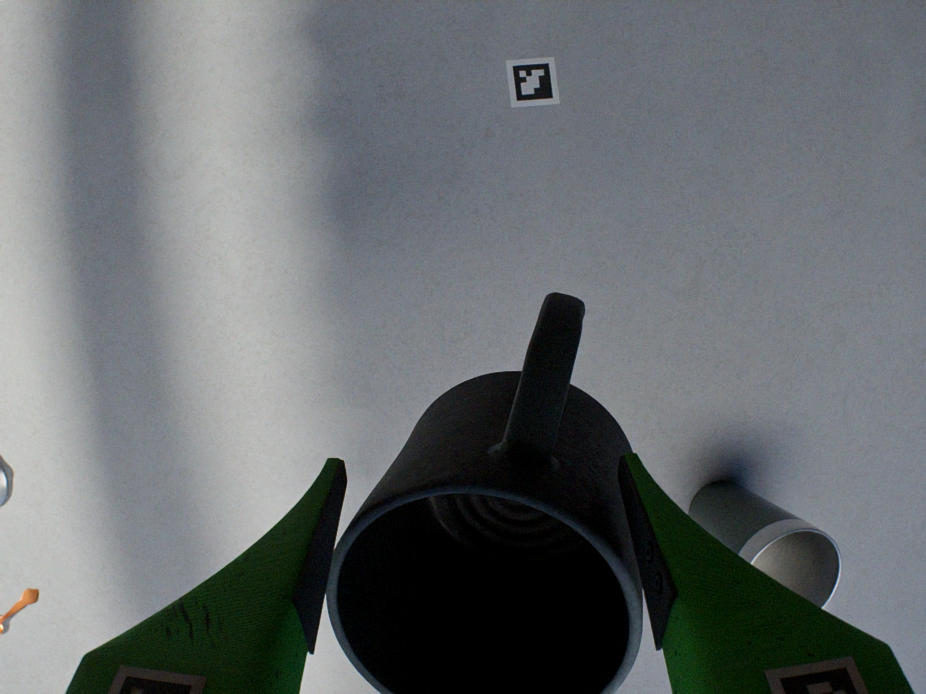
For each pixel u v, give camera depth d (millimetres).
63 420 554
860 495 585
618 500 172
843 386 568
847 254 549
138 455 561
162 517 570
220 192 529
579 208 539
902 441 579
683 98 526
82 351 545
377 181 531
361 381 556
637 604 149
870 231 547
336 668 597
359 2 508
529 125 528
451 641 205
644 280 549
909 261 552
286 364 552
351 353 552
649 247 545
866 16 515
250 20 507
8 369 546
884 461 581
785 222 544
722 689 97
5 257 530
